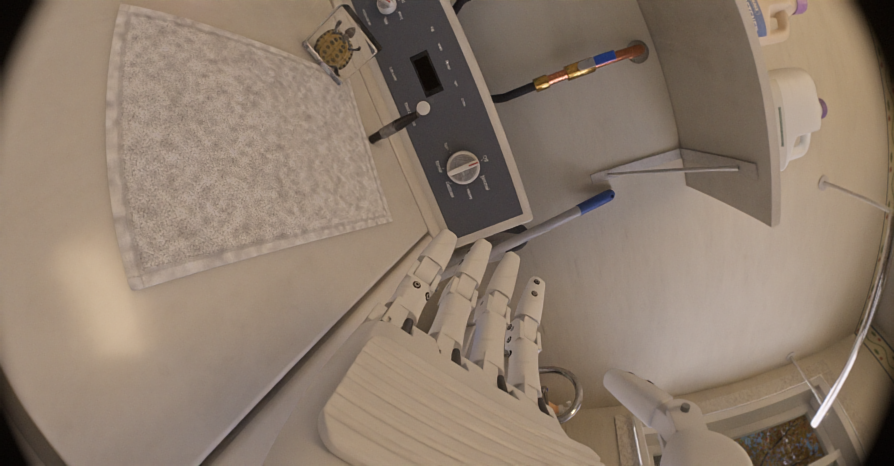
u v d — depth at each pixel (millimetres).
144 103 113
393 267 355
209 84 160
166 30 122
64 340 58
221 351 141
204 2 153
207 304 142
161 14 115
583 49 452
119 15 83
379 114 409
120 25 86
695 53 286
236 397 139
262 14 218
